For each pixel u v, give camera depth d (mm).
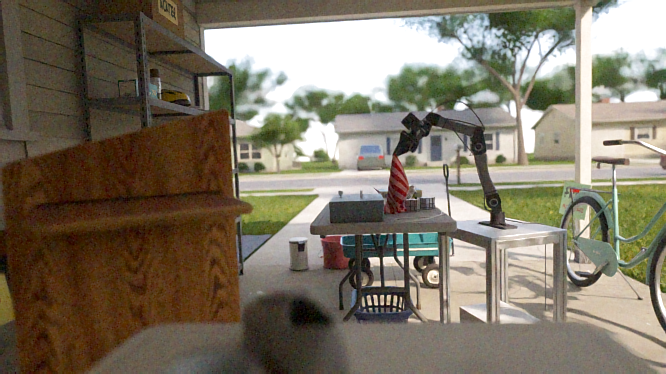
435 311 2696
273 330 535
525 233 1755
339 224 1731
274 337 533
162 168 1065
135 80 2229
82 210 866
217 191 1204
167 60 3145
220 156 1139
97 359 1009
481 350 593
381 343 627
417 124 1947
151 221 792
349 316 1937
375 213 1755
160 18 2368
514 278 3323
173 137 1076
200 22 3752
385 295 2538
